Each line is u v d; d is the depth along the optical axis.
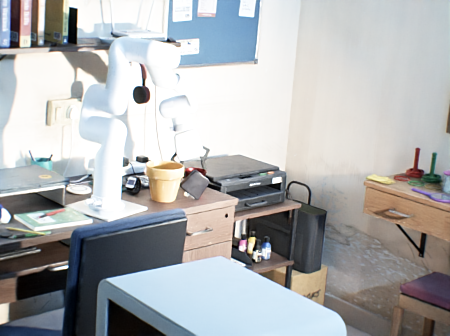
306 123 4.514
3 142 3.515
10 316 3.717
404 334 4.229
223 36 4.142
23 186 3.229
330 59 4.363
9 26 3.231
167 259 2.867
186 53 4.015
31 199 3.410
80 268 2.650
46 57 3.559
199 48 4.061
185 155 3.666
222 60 4.171
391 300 4.271
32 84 3.544
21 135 3.562
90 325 2.733
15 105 3.514
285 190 4.291
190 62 4.044
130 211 3.326
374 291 4.335
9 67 3.460
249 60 4.287
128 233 2.722
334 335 2.257
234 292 2.380
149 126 3.986
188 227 3.483
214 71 4.172
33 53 3.516
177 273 2.478
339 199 4.421
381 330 4.319
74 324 2.719
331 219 4.470
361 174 4.311
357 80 4.265
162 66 3.318
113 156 3.275
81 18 3.627
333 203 4.449
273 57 4.411
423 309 3.735
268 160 4.552
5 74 3.455
